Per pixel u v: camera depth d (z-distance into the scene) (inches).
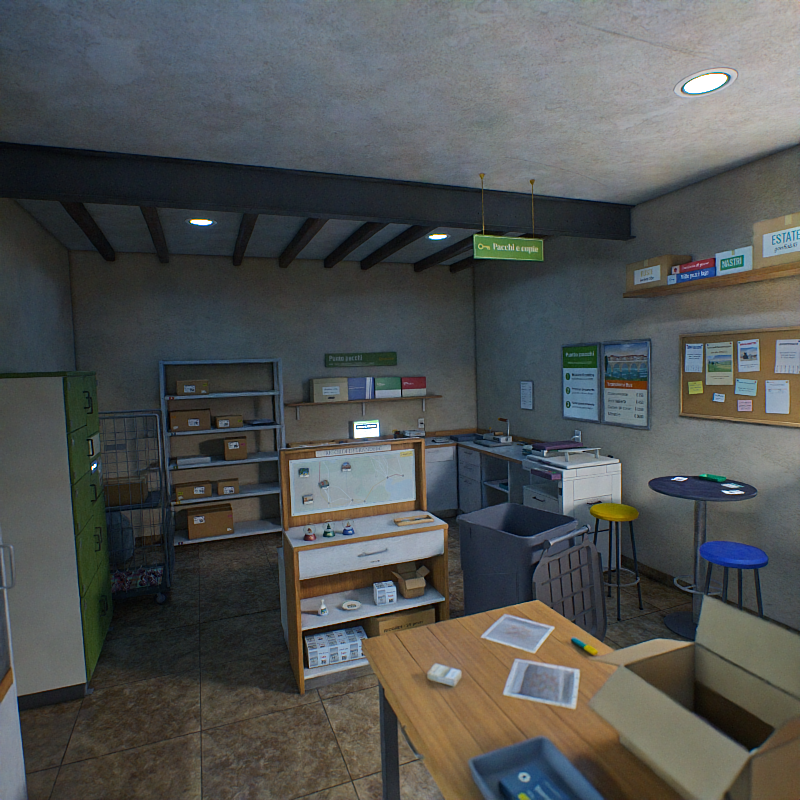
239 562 197.83
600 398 189.75
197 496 211.80
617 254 178.32
